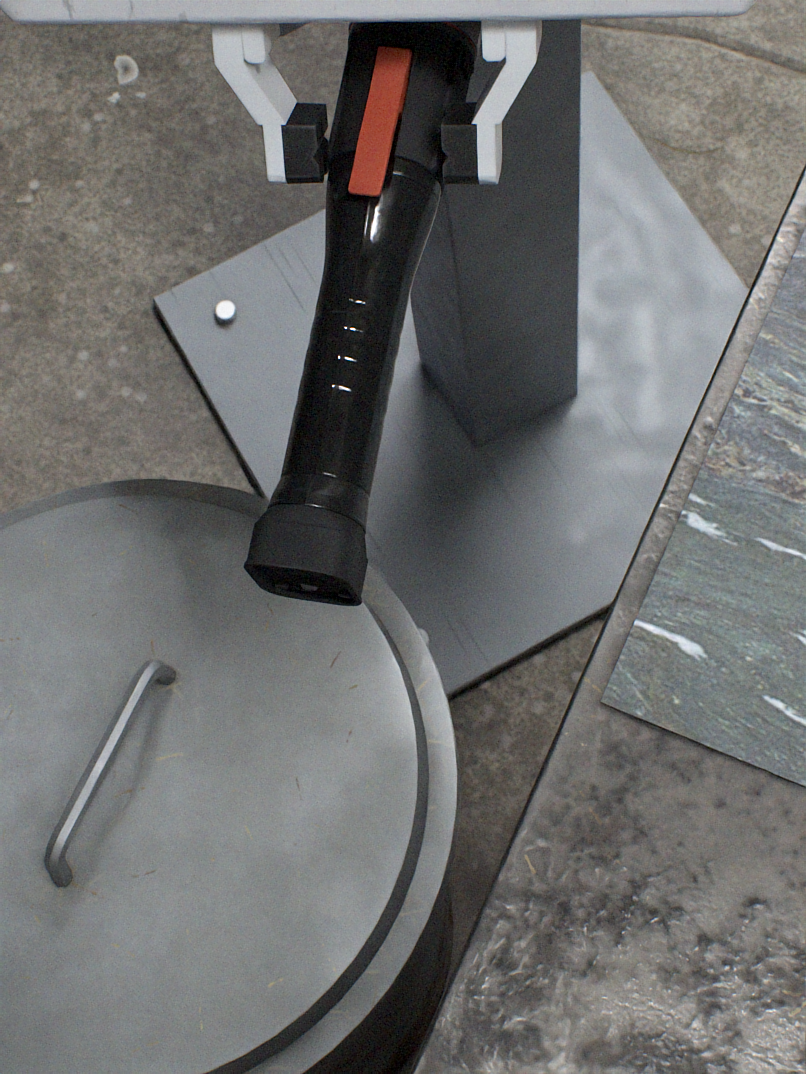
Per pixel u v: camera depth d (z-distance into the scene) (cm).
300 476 48.7
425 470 159.5
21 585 107.6
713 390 68.4
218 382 164.3
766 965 60.9
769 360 68.4
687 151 169.6
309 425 49.1
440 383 159.6
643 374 160.9
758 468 66.9
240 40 49.2
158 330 168.1
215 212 172.1
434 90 51.2
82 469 163.8
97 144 175.9
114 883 100.8
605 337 162.5
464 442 160.1
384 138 50.1
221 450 163.3
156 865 100.9
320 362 49.6
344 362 49.4
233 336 165.8
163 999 98.4
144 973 99.0
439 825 102.6
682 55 173.7
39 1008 98.8
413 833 100.7
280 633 105.2
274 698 103.8
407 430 161.0
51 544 108.4
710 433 67.8
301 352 164.6
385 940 100.6
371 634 104.7
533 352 149.0
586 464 158.3
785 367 68.3
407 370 163.0
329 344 49.6
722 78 172.4
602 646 65.2
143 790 102.5
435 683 105.6
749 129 170.2
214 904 100.0
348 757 102.2
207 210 172.2
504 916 62.1
